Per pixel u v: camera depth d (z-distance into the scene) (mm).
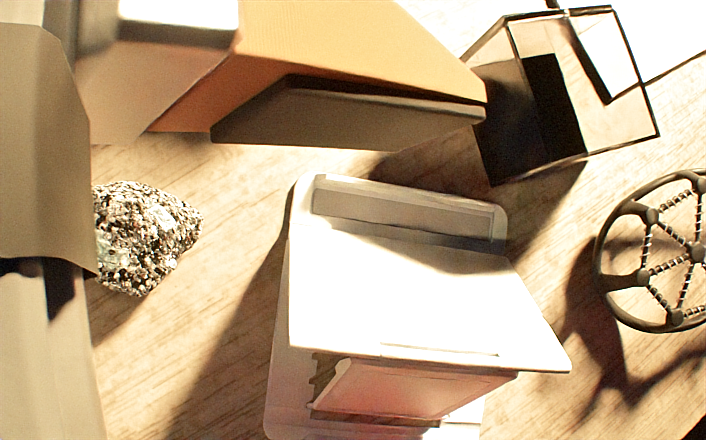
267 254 315
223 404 304
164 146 308
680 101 382
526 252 346
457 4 349
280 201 319
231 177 314
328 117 58
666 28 380
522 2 359
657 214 313
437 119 64
